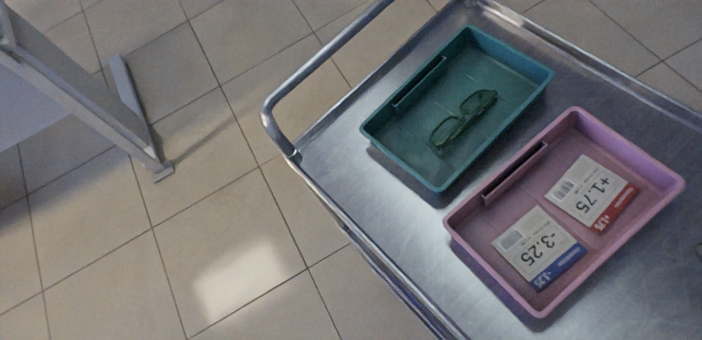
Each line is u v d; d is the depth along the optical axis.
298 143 0.816
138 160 1.839
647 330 0.597
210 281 1.702
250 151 1.903
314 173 0.800
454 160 0.749
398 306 1.516
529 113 0.757
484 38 0.792
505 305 0.646
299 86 1.986
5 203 2.076
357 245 1.077
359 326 1.517
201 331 1.633
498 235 0.684
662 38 1.702
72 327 1.750
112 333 1.704
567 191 0.684
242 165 1.883
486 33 0.786
